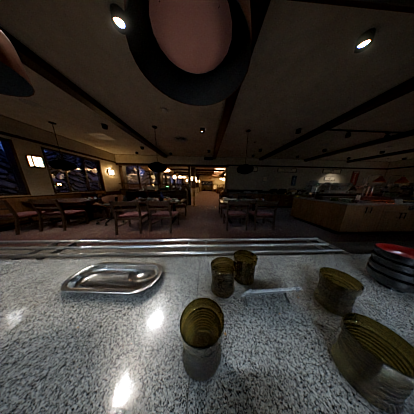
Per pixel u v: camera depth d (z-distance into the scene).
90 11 0.844
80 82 1.435
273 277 0.412
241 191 5.160
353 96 1.592
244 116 2.082
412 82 1.310
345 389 0.185
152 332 0.254
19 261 0.477
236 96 1.507
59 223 2.644
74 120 2.294
